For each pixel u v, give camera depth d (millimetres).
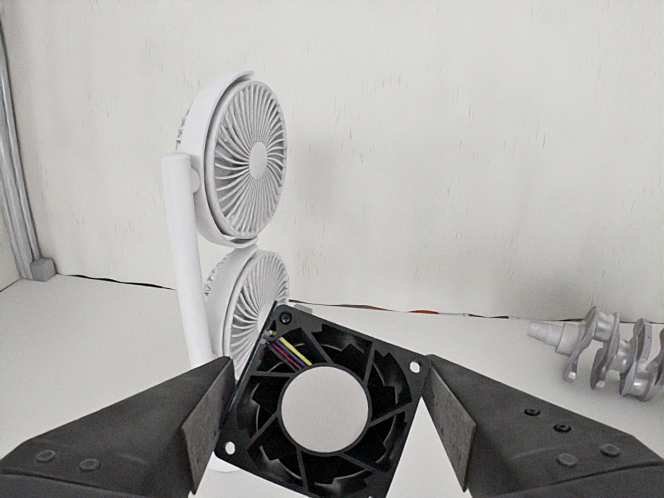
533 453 75
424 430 421
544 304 616
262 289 398
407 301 645
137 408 100
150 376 482
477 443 92
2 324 545
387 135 551
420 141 541
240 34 513
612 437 75
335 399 131
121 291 676
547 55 471
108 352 518
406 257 613
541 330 490
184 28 517
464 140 537
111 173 622
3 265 647
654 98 461
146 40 525
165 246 661
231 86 299
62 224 679
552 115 505
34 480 53
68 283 690
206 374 131
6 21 528
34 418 384
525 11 449
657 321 605
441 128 536
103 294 662
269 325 142
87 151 615
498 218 575
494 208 571
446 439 115
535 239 582
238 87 295
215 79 290
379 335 591
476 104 513
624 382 426
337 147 562
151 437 85
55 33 529
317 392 132
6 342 505
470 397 110
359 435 126
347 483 128
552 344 484
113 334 558
